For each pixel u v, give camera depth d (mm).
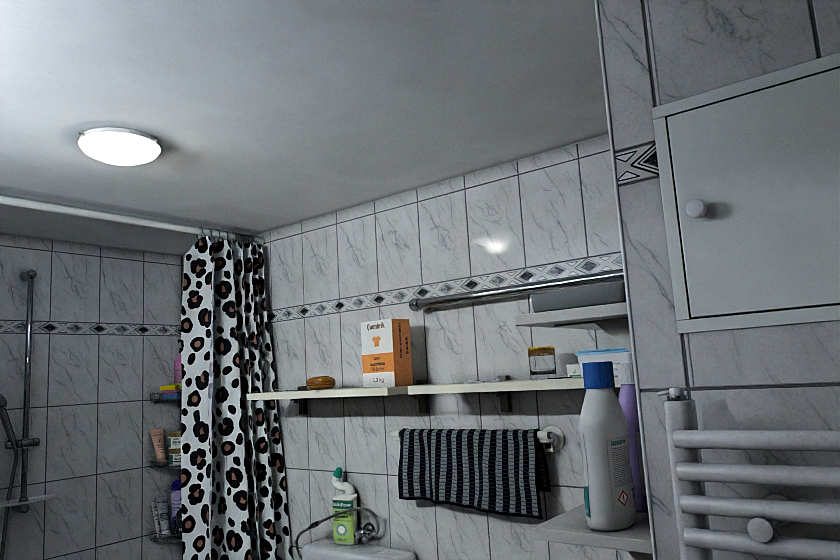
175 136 1690
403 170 2076
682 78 901
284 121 1634
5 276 2565
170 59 1294
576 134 1843
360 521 2322
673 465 785
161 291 3092
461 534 2050
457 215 2164
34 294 2641
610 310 959
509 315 2007
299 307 2624
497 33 1268
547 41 1310
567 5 1183
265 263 2786
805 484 679
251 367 2602
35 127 1581
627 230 933
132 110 1518
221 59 1306
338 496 2310
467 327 2101
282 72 1376
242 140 1744
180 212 2416
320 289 2554
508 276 2020
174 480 3012
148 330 3012
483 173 2112
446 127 1736
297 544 2416
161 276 3102
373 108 1587
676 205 895
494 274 2053
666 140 905
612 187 1831
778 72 822
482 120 1702
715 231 854
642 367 903
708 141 868
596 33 1289
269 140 1755
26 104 1454
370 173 2087
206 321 2497
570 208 1907
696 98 884
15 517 2477
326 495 2440
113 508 2774
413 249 2272
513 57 1369
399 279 2301
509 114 1672
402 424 2238
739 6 861
